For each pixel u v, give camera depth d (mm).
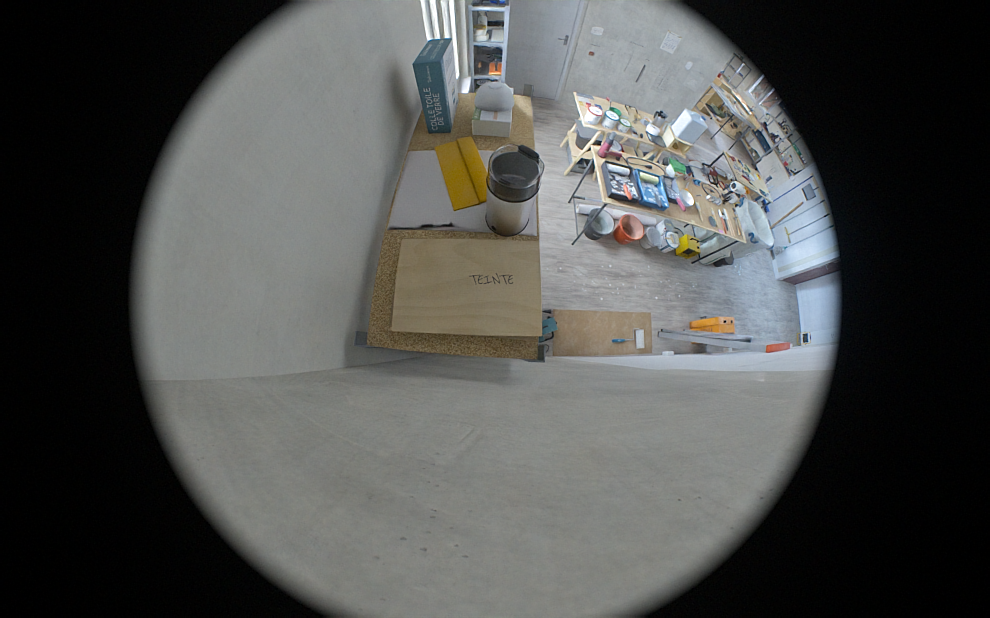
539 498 88
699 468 82
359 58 283
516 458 135
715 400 209
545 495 91
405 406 239
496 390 383
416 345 476
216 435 67
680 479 79
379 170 509
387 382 358
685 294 2101
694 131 1277
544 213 2257
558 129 2538
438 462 123
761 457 61
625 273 2138
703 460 89
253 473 58
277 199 226
